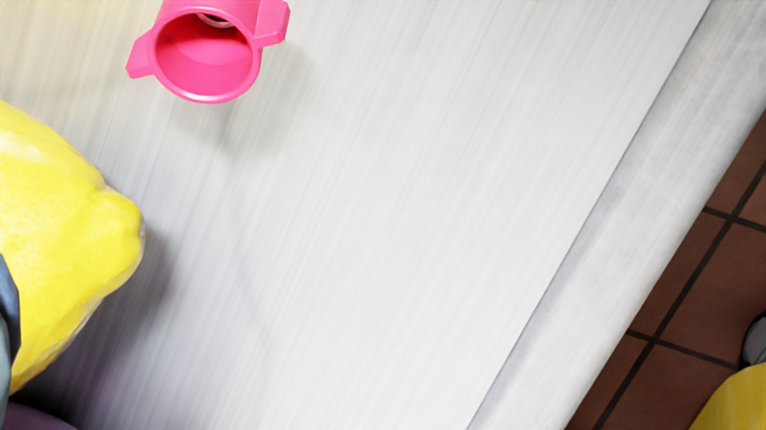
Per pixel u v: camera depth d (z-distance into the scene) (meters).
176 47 0.250
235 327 0.319
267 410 0.332
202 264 0.310
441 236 0.301
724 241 1.433
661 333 1.503
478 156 0.290
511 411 0.327
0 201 0.252
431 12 0.273
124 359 0.326
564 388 0.322
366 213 0.300
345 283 0.310
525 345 0.318
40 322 0.259
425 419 0.330
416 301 0.311
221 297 0.314
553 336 0.314
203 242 0.307
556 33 0.273
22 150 0.259
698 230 1.428
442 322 0.314
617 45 0.274
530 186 0.293
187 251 0.308
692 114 0.281
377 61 0.279
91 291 0.265
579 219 0.297
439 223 0.300
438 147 0.289
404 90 0.283
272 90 0.285
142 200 0.302
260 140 0.291
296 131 0.290
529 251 0.302
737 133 0.284
